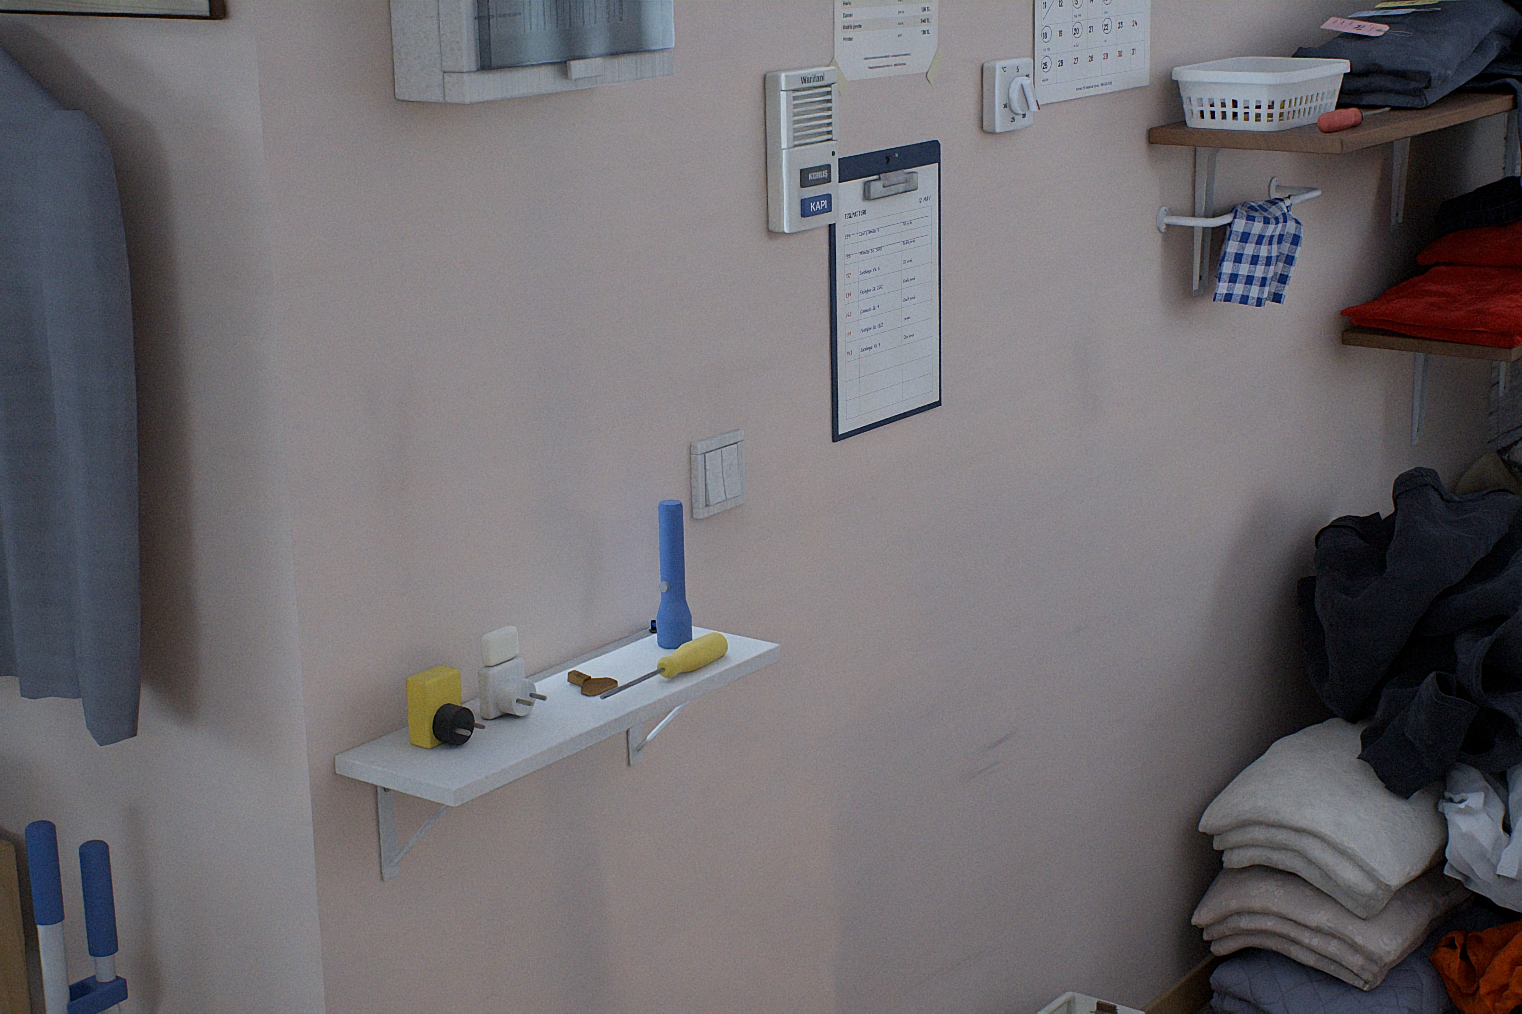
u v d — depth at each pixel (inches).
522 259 92.16
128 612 85.62
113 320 82.88
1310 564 155.27
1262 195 142.62
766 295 104.87
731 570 105.46
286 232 82.53
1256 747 152.29
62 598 87.54
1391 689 144.91
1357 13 142.29
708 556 104.00
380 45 84.87
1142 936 142.79
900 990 121.50
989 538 122.66
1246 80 126.67
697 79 99.15
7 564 87.86
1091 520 131.04
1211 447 141.59
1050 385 125.58
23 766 97.06
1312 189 141.98
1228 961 145.87
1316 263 149.95
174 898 92.99
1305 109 129.33
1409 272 162.04
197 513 87.31
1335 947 138.82
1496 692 140.60
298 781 87.14
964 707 122.88
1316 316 150.99
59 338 83.80
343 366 85.46
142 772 92.50
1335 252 152.02
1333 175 150.26
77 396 83.78
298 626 85.37
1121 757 137.58
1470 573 147.71
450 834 93.17
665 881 104.59
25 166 83.52
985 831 126.26
